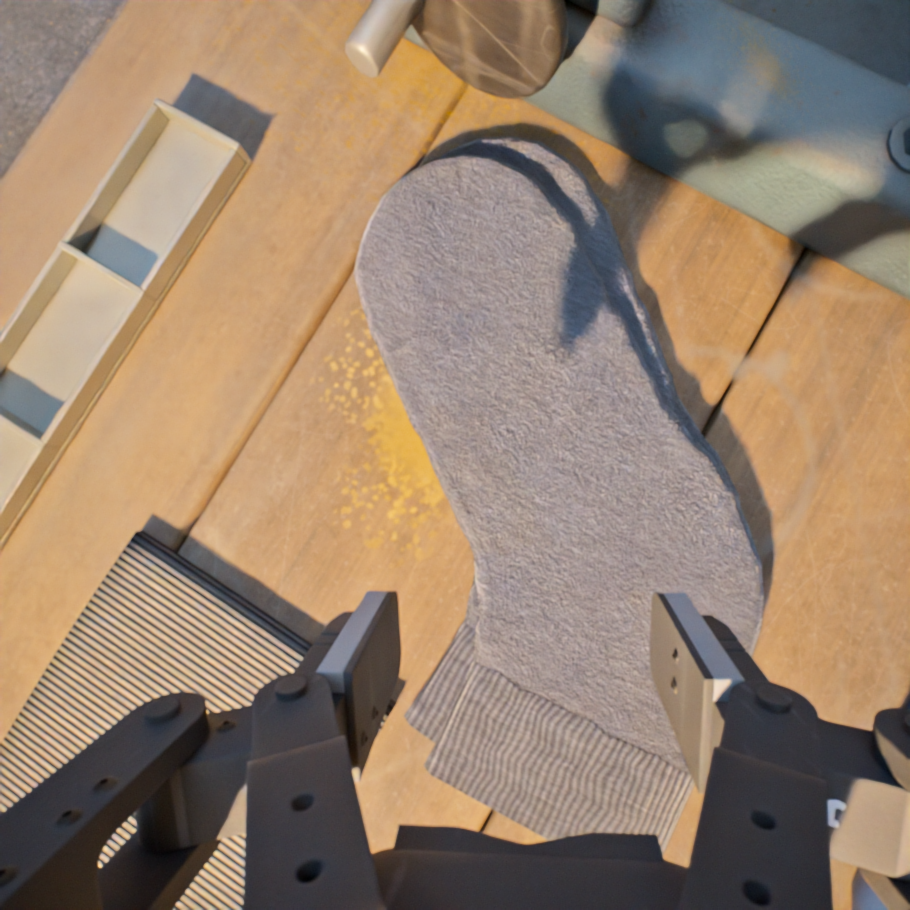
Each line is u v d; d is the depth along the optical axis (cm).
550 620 19.2
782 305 21.2
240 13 23.6
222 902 19.4
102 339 22.0
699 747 9.5
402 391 20.5
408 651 20.5
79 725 20.2
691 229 21.8
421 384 20.4
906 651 19.7
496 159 21.3
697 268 21.6
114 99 23.5
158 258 22.3
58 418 20.9
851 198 17.9
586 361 20.1
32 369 22.0
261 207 22.6
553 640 19.2
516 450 19.9
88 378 21.0
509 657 19.2
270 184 22.7
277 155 22.9
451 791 20.0
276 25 23.5
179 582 20.7
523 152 21.7
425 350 20.4
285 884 5.2
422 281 20.7
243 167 22.6
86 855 6.6
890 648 19.7
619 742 18.7
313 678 9.4
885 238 18.6
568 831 18.5
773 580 20.2
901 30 21.5
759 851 5.4
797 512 20.4
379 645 11.6
